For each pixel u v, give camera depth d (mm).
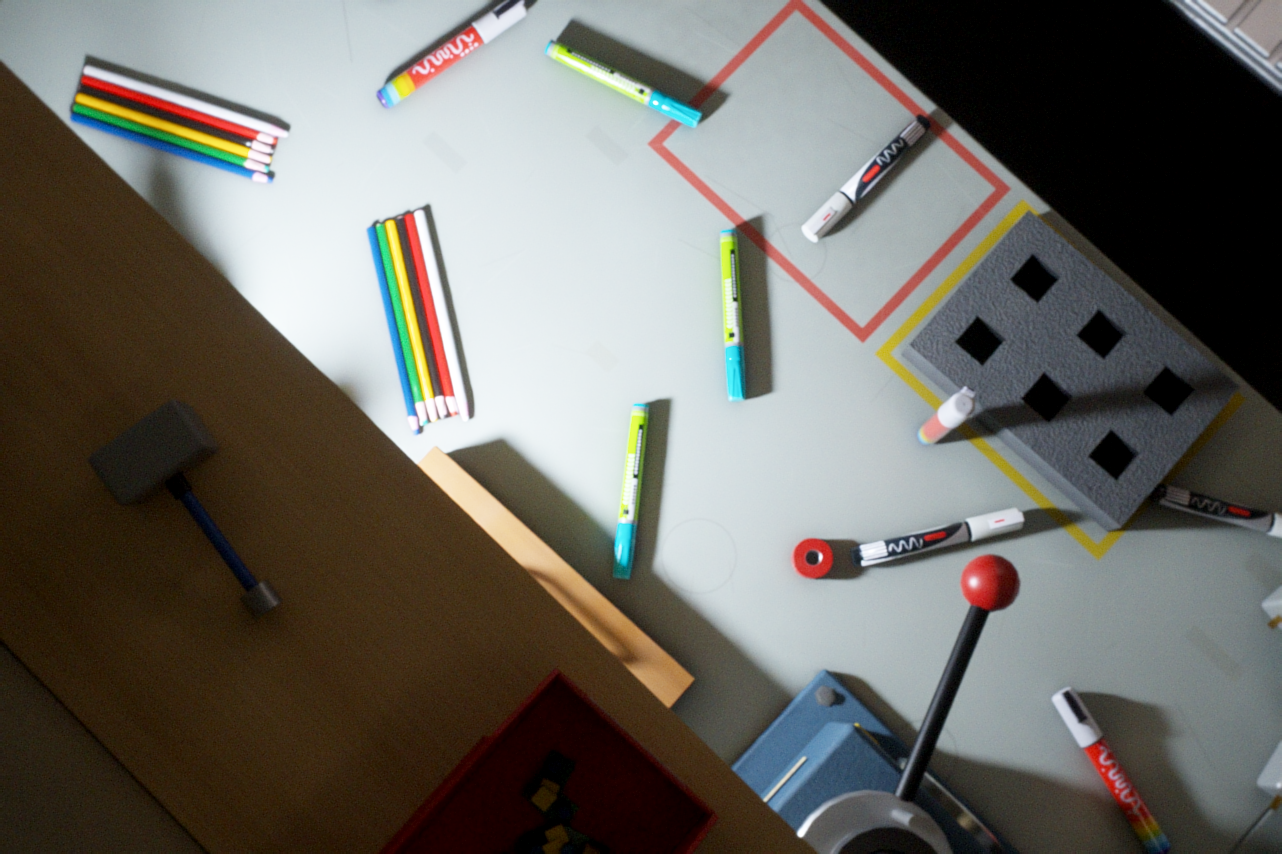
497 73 1371
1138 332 1299
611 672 830
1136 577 1307
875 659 1297
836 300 1342
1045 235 1311
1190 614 1303
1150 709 1291
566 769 816
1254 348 2149
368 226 1350
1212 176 2185
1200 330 2152
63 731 792
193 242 1348
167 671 829
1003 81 2204
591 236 1350
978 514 1315
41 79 1369
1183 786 1282
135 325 857
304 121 1364
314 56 1373
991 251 1309
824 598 1304
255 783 821
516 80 1370
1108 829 1277
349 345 1335
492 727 825
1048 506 1316
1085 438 1286
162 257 862
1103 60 2209
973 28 2216
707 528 1313
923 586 1306
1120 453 1313
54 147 872
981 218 1353
